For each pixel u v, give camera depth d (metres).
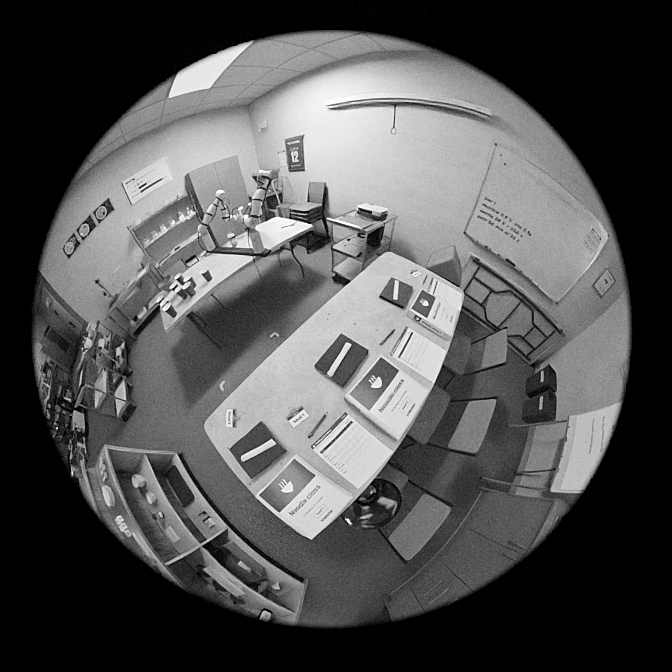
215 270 1.292
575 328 0.606
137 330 1.892
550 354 1.046
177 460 0.864
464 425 0.648
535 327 1.119
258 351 1.649
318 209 2.147
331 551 0.588
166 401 1.283
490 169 0.629
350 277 1.951
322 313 0.956
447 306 0.923
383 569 0.405
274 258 2.573
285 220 1.805
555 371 0.859
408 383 0.685
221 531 0.504
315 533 0.335
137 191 0.875
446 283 1.095
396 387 0.676
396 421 0.590
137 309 1.890
